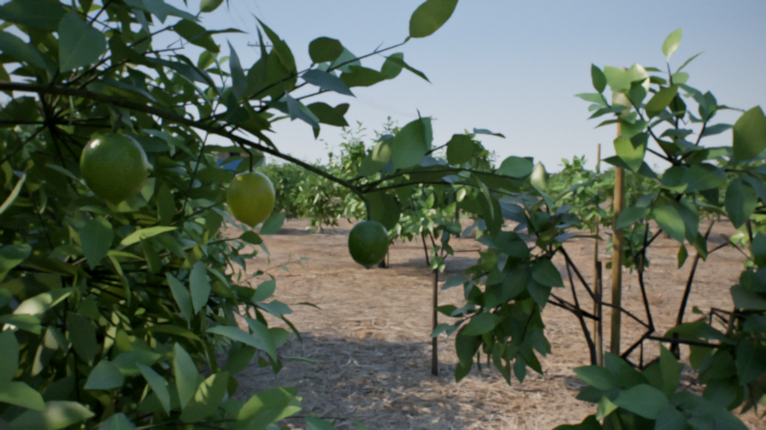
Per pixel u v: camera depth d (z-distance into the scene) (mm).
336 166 7116
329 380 3016
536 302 977
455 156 723
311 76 692
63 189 1270
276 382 2985
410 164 786
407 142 795
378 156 805
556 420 2564
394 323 4226
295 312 4581
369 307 4736
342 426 2480
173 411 1065
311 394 2820
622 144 919
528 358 959
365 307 4757
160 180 1181
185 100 1297
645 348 3719
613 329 1153
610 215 3564
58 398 1048
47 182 1807
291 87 759
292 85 772
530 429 2469
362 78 797
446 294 5350
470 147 700
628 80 919
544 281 887
